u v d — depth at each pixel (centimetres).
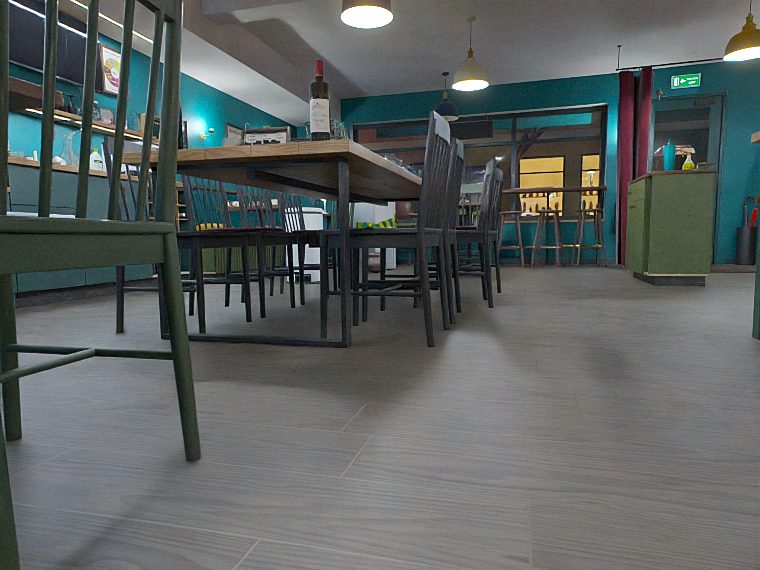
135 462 99.4
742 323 242.1
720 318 256.5
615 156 709.2
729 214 680.2
